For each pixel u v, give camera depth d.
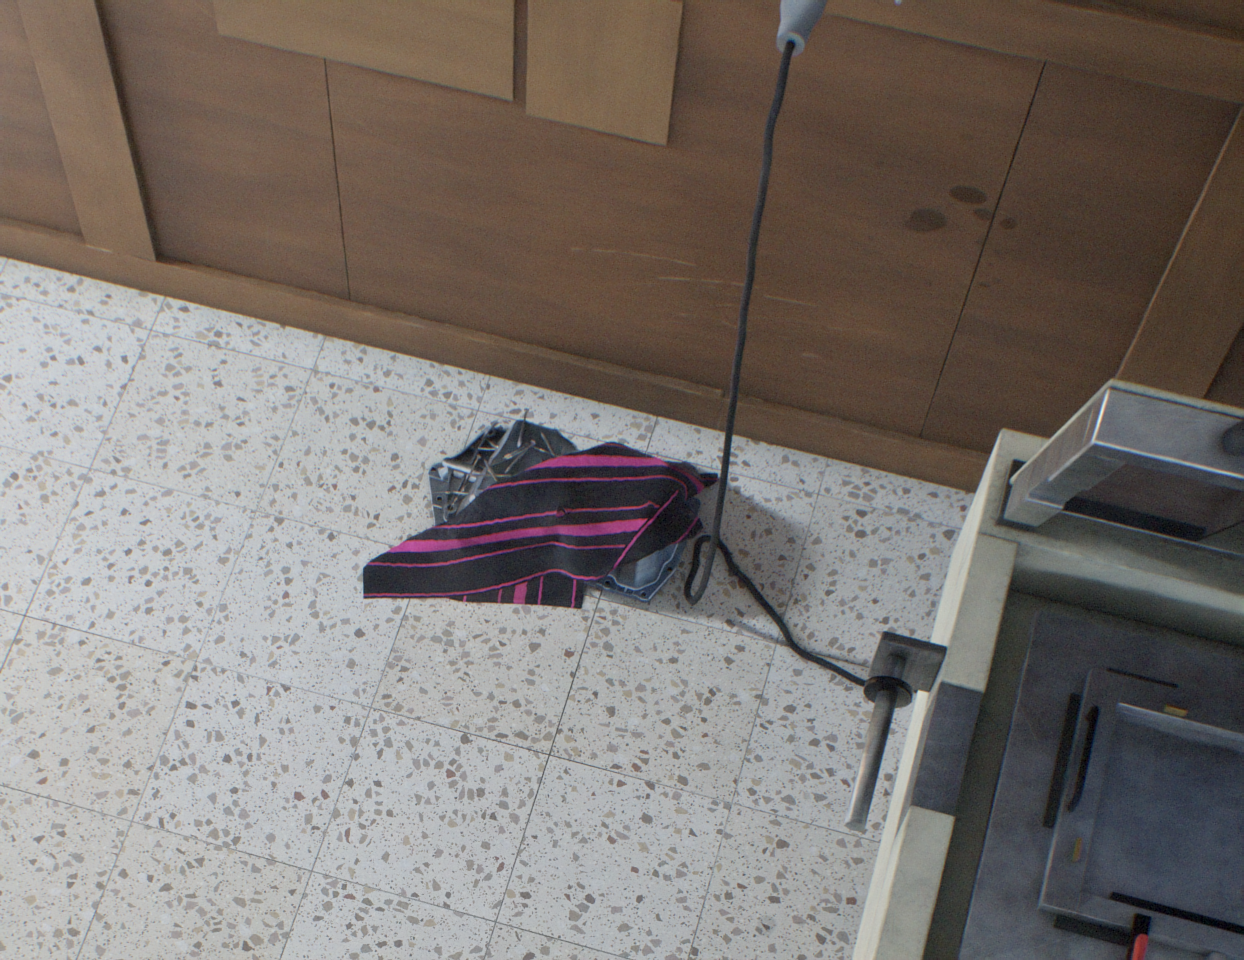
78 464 3.408
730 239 3.011
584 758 3.191
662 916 3.089
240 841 3.143
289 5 2.834
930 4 2.498
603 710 3.223
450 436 3.423
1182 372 2.961
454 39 2.801
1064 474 1.823
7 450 3.420
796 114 2.750
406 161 3.065
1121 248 2.798
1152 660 2.269
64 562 3.336
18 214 3.475
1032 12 2.465
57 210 3.432
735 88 2.739
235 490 3.386
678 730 3.209
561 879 3.113
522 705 3.228
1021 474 2.163
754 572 3.317
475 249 3.204
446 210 3.140
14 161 3.345
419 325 3.401
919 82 2.637
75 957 3.072
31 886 3.117
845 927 3.079
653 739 3.203
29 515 3.371
